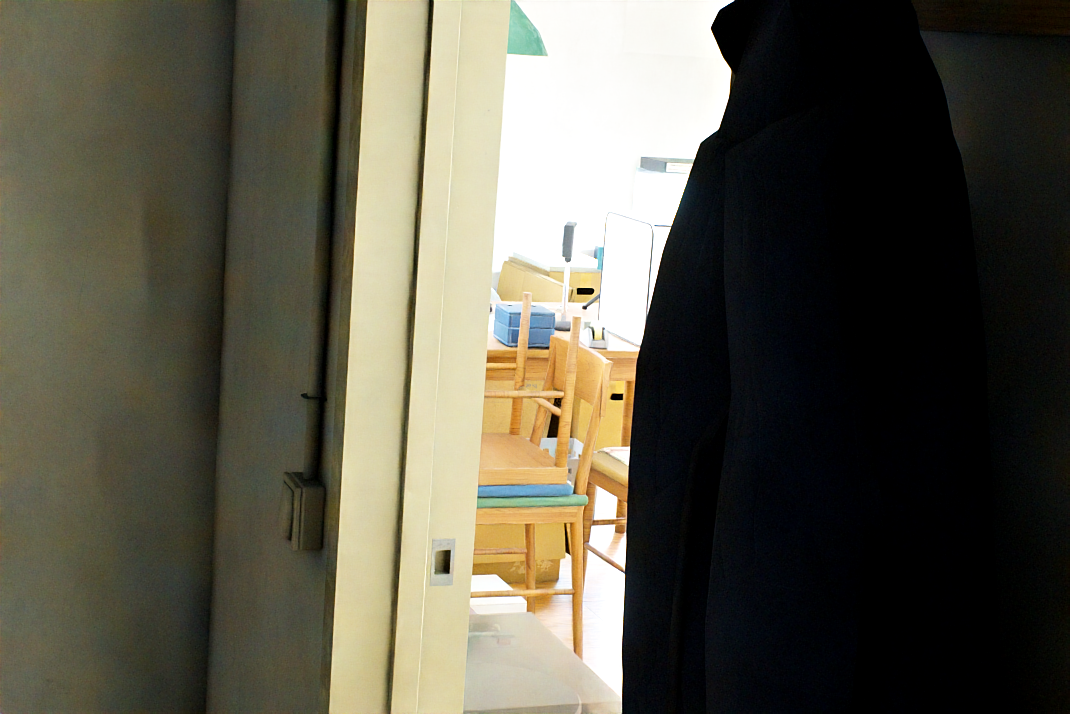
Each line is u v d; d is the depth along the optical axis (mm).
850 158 764
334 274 1943
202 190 2502
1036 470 781
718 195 795
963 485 740
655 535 850
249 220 2373
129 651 2587
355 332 1834
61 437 2500
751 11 791
